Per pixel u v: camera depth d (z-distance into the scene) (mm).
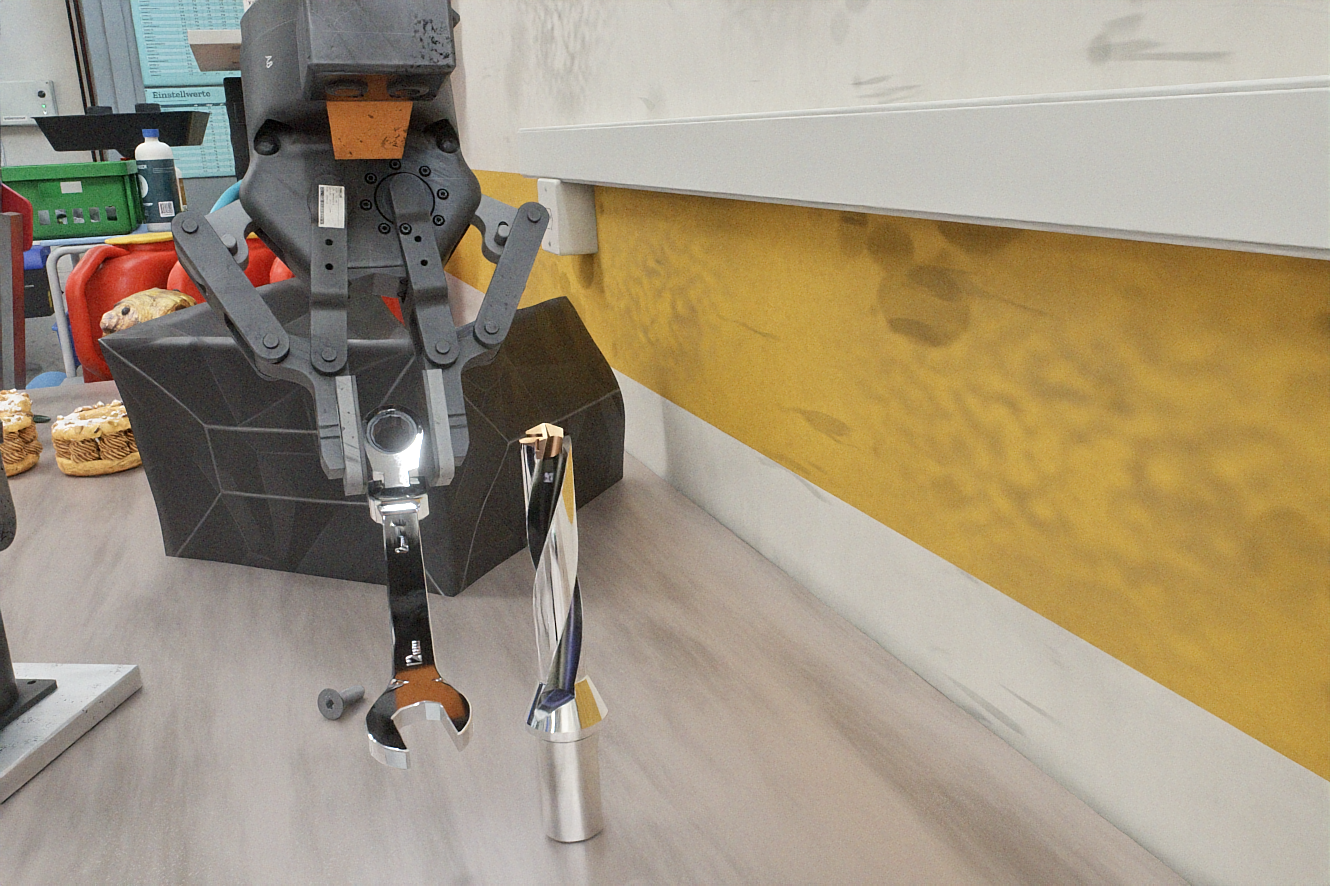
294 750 678
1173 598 528
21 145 4873
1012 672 656
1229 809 512
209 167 4867
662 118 1065
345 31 326
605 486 1139
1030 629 634
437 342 400
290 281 1111
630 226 1195
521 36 1515
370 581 929
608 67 1193
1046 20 556
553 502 538
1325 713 457
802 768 635
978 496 664
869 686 723
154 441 968
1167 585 530
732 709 702
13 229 1903
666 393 1158
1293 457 455
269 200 398
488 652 795
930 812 589
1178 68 484
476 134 1876
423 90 353
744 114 809
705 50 950
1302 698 467
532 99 1505
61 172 2679
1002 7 586
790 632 804
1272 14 437
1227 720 506
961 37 622
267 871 566
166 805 627
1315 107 380
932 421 700
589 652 788
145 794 639
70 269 5047
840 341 797
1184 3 476
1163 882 528
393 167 414
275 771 656
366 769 654
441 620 851
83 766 671
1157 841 560
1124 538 553
